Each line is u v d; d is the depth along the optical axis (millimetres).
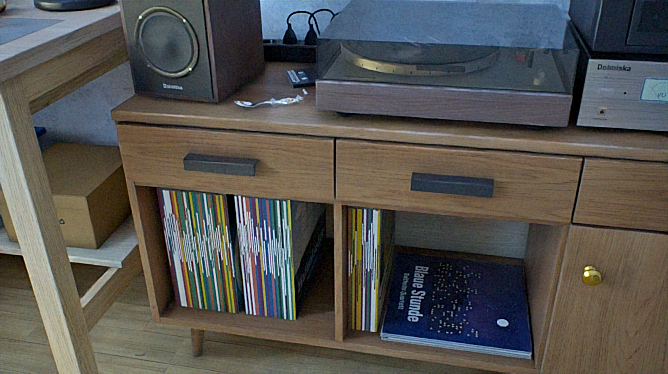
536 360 1246
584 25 1069
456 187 1045
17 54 999
